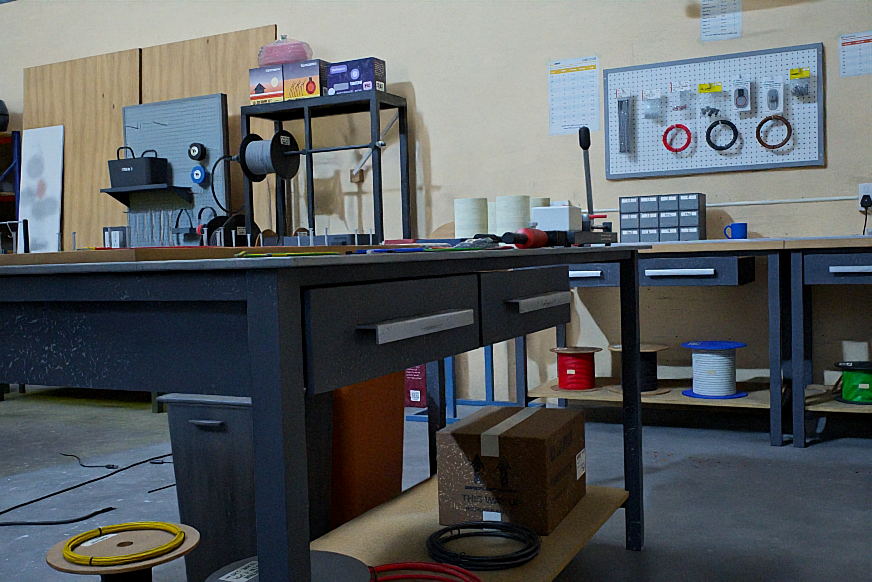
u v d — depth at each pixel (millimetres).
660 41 4656
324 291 1056
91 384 1192
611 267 4082
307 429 2353
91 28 6498
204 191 5720
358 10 5471
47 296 1159
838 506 2922
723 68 4493
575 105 4881
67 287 1141
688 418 4473
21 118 6887
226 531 2232
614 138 4765
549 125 4954
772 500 3014
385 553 2091
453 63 5201
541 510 2176
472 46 5140
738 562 2441
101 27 6452
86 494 3379
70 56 6610
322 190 5664
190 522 2279
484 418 2442
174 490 3396
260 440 1007
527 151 5024
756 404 3865
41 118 6700
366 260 1087
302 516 1024
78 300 1134
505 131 5077
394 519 2356
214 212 5600
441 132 5261
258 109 5330
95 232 6435
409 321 1180
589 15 4819
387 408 2747
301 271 1043
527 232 1941
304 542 1027
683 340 4688
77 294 1133
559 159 4941
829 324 4363
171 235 5782
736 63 4463
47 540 2832
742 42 4473
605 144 4786
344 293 1097
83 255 1128
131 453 4075
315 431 2391
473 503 2248
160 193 5891
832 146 4313
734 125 4436
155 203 5916
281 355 990
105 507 3191
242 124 5390
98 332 1181
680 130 4606
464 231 2335
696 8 4565
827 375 4380
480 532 2188
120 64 6332
